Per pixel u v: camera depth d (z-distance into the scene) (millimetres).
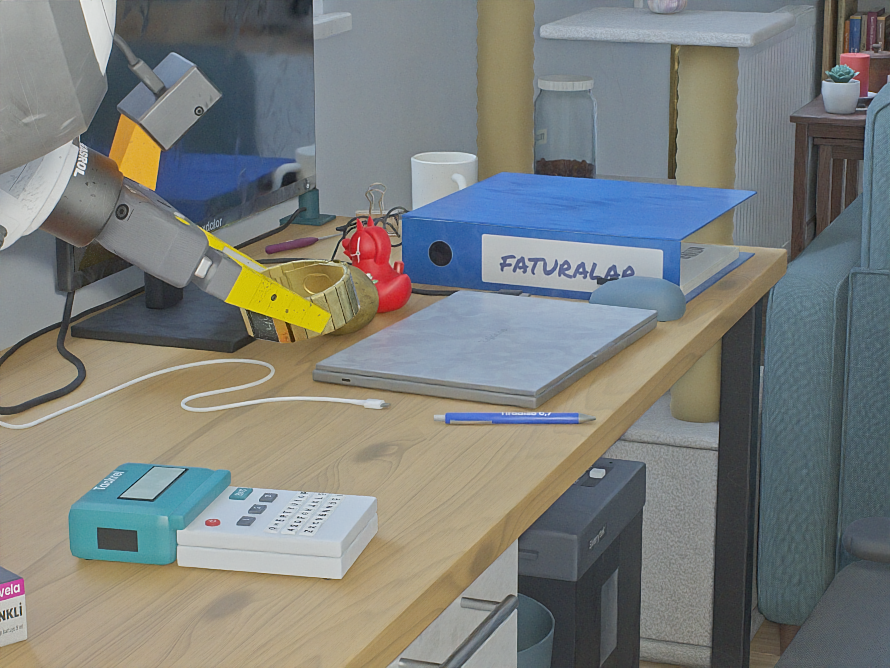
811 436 3030
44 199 1037
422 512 1618
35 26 531
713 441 3075
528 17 3131
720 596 2600
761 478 3100
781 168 5174
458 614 1668
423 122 3211
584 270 2266
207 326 2120
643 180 3498
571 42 3862
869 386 2985
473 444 1783
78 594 1456
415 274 2348
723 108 3030
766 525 3091
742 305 2316
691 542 3128
